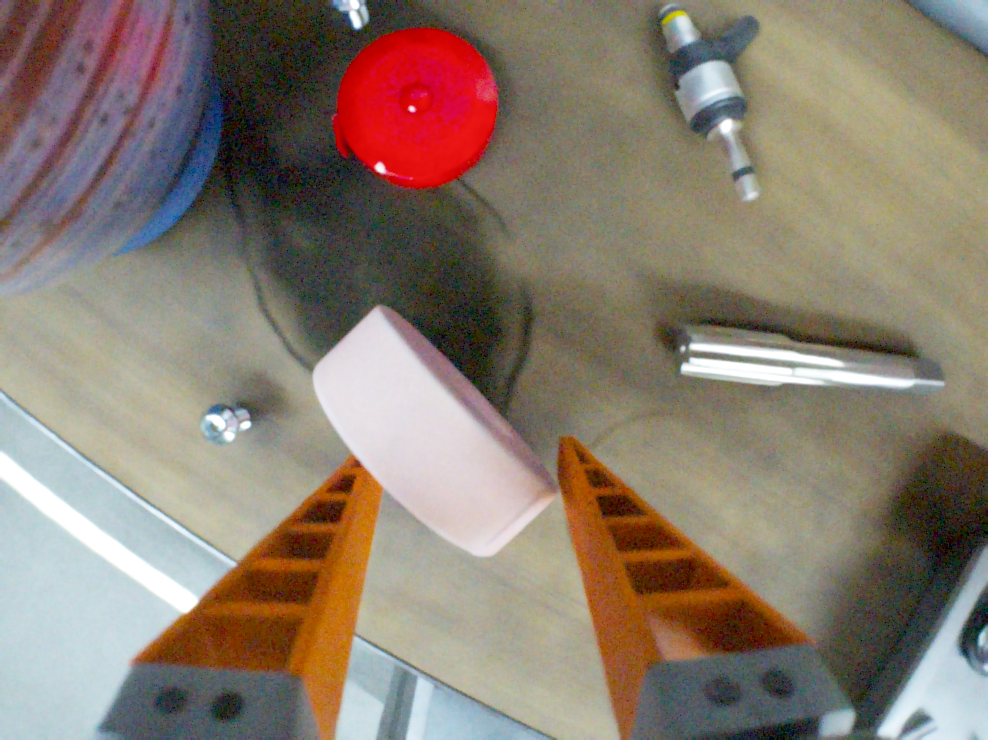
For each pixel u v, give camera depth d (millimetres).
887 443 192
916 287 190
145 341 182
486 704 193
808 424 191
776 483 191
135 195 122
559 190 185
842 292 189
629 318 187
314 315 182
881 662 196
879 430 192
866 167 188
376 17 181
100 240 124
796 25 185
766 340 179
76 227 110
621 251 186
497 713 192
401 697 735
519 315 186
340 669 91
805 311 189
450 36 167
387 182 181
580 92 184
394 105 165
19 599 1074
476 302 184
